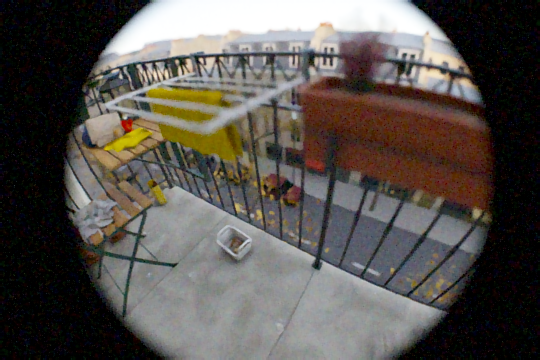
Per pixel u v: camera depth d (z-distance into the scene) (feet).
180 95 1.460
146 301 2.865
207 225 4.188
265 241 3.824
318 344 2.411
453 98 1.078
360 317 2.654
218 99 1.263
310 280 3.174
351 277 3.170
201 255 3.604
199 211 4.528
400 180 1.099
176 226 4.177
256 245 3.758
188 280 3.204
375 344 2.325
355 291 2.976
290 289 3.068
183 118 1.617
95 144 2.302
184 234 4.002
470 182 0.868
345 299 2.888
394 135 0.965
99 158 2.038
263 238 3.881
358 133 1.068
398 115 0.895
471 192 0.891
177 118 1.618
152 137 2.387
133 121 2.974
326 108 1.078
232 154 1.524
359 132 1.061
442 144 0.854
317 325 2.616
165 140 2.354
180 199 4.878
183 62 2.359
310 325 2.621
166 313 2.739
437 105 1.116
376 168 1.140
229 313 2.783
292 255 3.562
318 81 1.307
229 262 3.484
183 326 2.602
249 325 2.646
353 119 1.034
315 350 2.351
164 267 3.390
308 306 2.842
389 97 1.229
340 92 1.325
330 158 1.207
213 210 4.541
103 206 2.528
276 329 2.595
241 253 3.374
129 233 3.609
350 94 1.186
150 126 2.713
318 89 1.340
